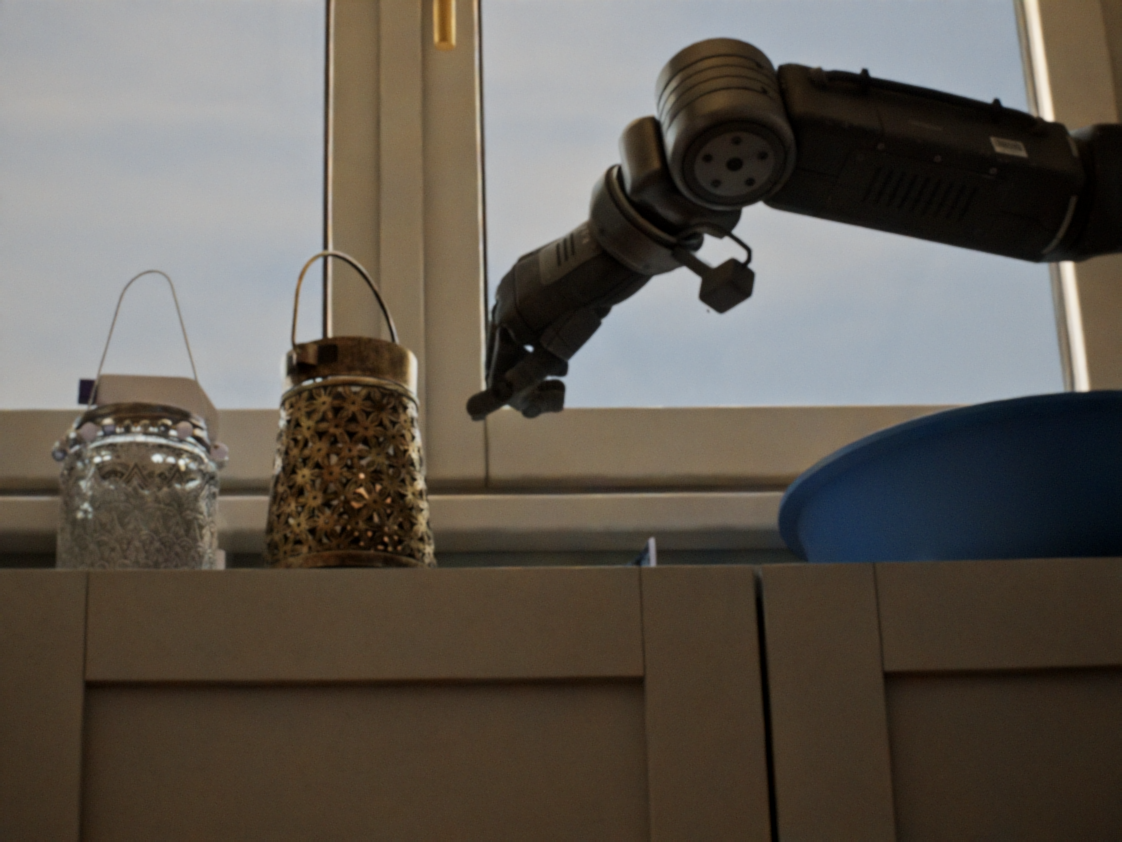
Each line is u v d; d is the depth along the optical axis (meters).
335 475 1.411
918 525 1.520
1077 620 1.347
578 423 1.882
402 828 1.284
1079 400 1.485
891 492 1.533
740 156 1.319
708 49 1.343
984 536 1.497
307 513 1.402
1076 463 1.489
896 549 1.531
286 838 1.277
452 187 1.961
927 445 1.518
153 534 1.410
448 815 1.288
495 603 1.331
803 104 1.328
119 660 1.303
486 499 1.790
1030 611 1.348
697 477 1.872
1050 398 1.486
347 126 1.978
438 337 1.905
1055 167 1.362
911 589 1.349
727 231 1.325
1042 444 1.493
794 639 1.333
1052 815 1.308
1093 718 1.333
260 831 1.278
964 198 1.362
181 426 1.441
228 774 1.290
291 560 1.390
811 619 1.338
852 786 1.300
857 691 1.322
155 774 1.287
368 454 1.420
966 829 1.302
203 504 1.441
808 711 1.316
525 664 1.317
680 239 1.358
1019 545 1.489
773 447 1.883
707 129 1.307
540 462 1.866
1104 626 1.347
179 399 1.741
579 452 1.872
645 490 1.888
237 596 1.323
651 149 1.347
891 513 1.533
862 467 1.548
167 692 1.307
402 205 1.940
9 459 1.839
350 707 1.310
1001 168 1.354
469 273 1.930
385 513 1.490
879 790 1.299
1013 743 1.324
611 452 1.873
